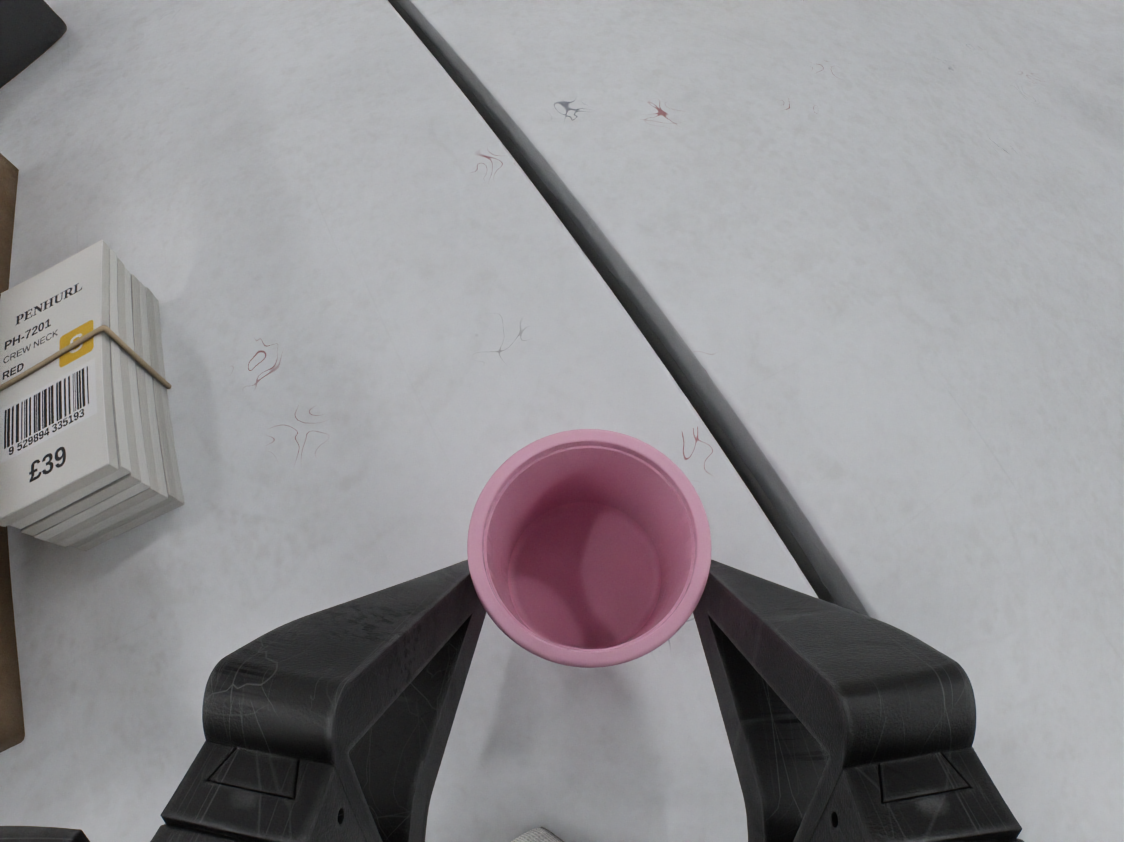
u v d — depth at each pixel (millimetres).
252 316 198
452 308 198
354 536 167
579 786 140
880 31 285
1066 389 189
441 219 215
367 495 172
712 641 120
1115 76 284
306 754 65
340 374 188
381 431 180
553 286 202
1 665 140
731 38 270
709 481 174
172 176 231
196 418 182
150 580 159
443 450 178
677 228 213
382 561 164
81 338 147
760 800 89
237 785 60
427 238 211
